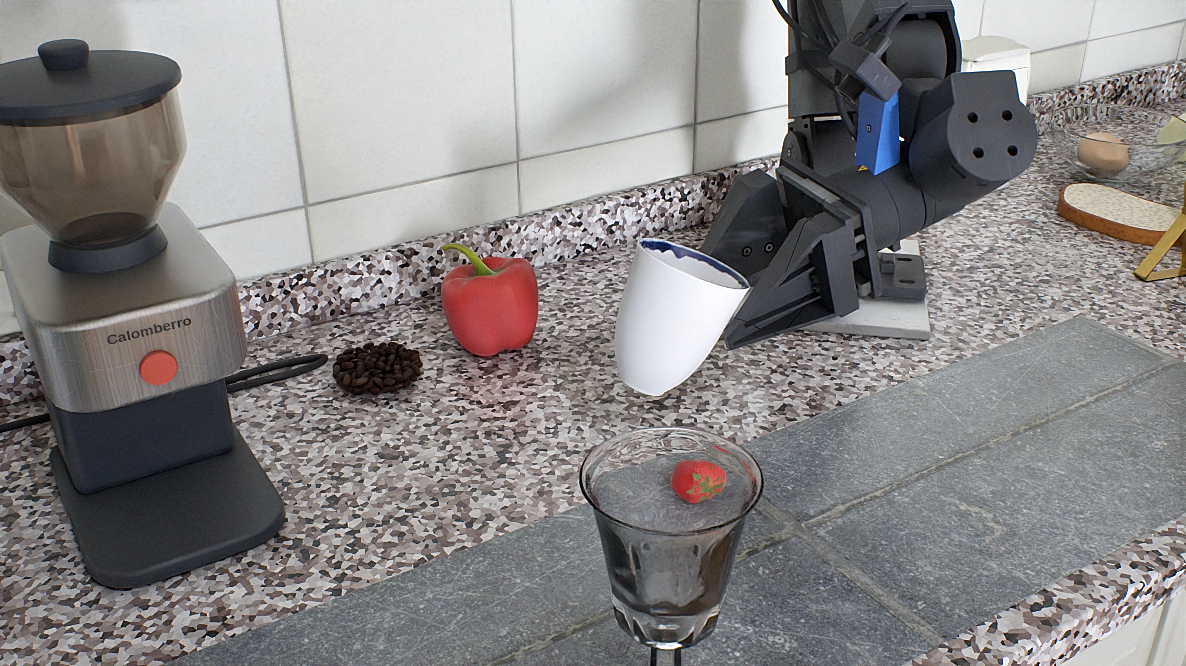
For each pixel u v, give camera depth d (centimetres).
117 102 60.5
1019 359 91.5
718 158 117.0
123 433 72.9
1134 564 69.5
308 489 76.9
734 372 90.3
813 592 67.3
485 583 68.2
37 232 71.4
